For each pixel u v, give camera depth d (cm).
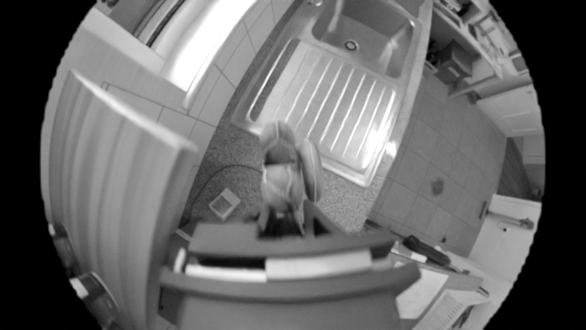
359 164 60.9
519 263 49.9
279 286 5.4
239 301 5.2
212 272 6.5
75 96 7.4
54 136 7.4
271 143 10.9
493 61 71.9
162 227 8.2
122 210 7.5
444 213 151.9
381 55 78.7
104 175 7.4
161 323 39.3
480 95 148.1
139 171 7.4
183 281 5.4
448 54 116.8
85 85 7.4
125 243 7.5
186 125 42.8
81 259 7.6
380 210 152.0
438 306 57.3
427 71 140.2
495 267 96.9
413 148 151.1
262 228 8.4
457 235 152.3
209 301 5.1
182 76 37.2
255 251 6.6
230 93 58.1
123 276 7.5
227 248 6.7
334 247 6.4
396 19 63.9
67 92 7.3
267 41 60.0
